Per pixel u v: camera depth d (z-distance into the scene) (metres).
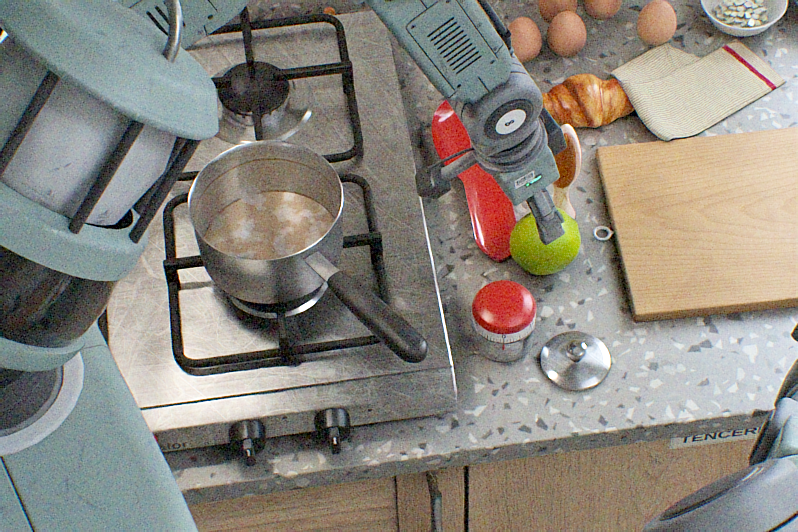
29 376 0.973
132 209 0.947
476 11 1.336
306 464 1.597
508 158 1.509
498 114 1.435
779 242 1.717
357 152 1.729
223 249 1.617
